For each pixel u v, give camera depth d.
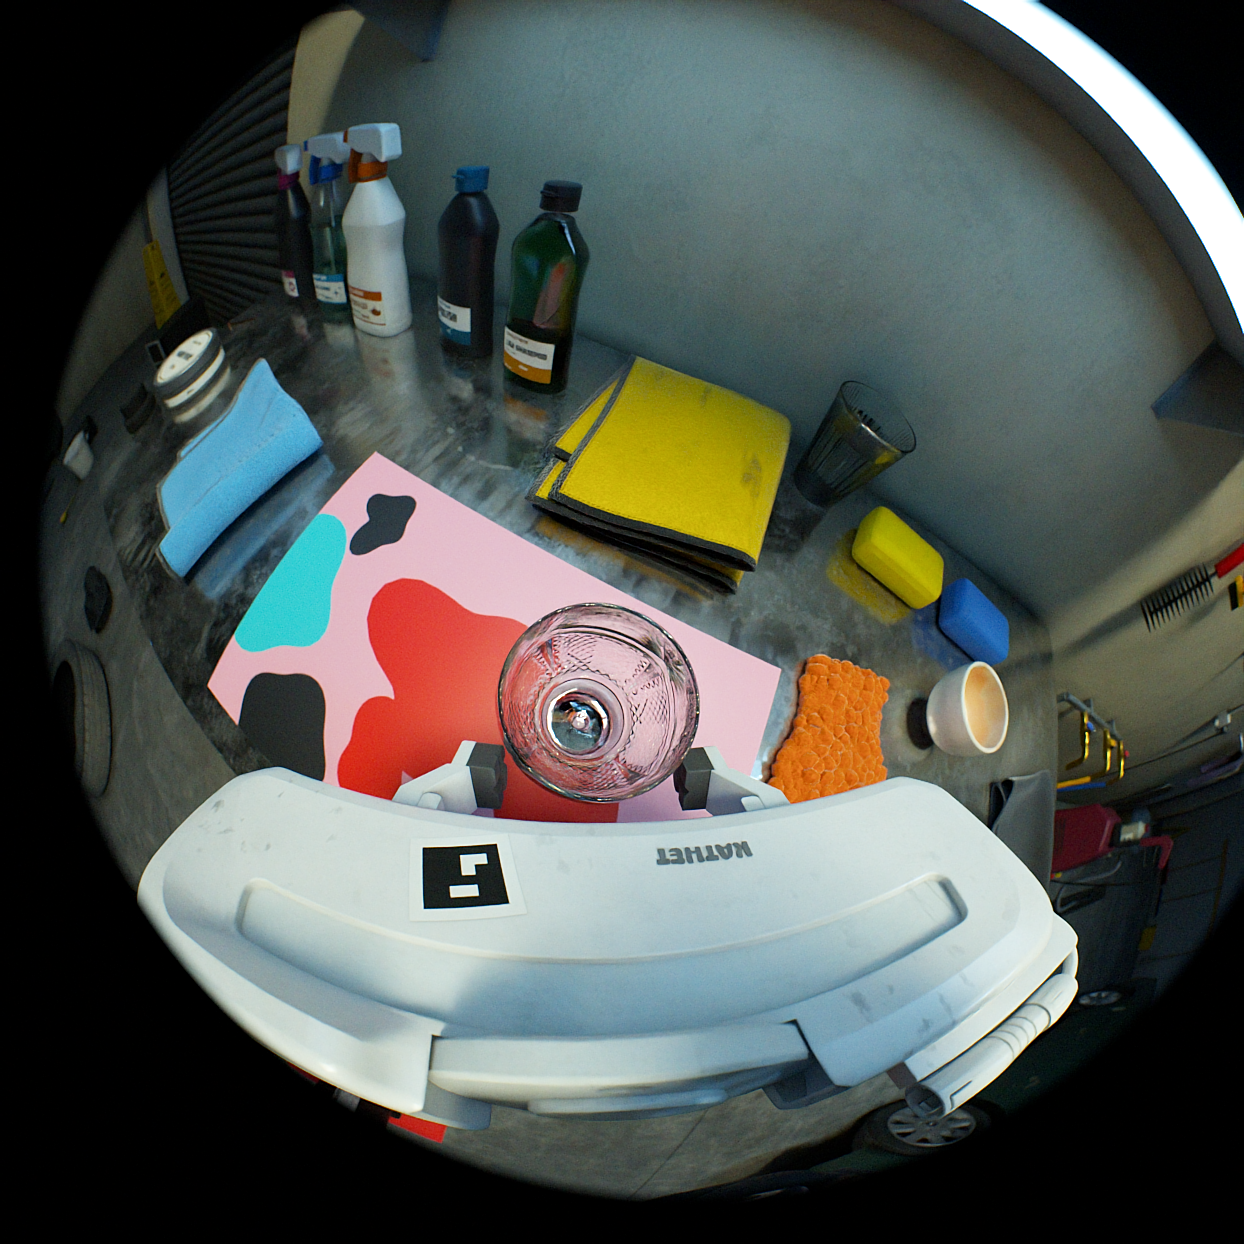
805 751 0.257
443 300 0.300
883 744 0.297
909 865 0.060
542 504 0.274
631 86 0.182
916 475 0.425
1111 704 0.578
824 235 0.265
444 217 0.225
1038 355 0.252
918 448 0.397
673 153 0.237
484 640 0.239
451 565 0.253
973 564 0.487
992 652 0.357
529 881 0.054
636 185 0.272
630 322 0.404
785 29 0.107
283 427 0.208
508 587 0.262
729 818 0.082
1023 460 0.341
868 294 0.294
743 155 0.225
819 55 0.123
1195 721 0.442
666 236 0.311
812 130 0.188
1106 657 0.484
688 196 0.271
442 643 0.227
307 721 0.162
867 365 0.351
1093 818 0.812
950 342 0.292
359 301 0.288
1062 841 0.892
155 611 0.113
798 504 0.401
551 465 0.291
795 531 0.380
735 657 0.294
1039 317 0.225
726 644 0.297
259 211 0.392
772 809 0.086
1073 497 0.334
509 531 0.282
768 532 0.367
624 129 0.222
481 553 0.266
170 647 0.115
